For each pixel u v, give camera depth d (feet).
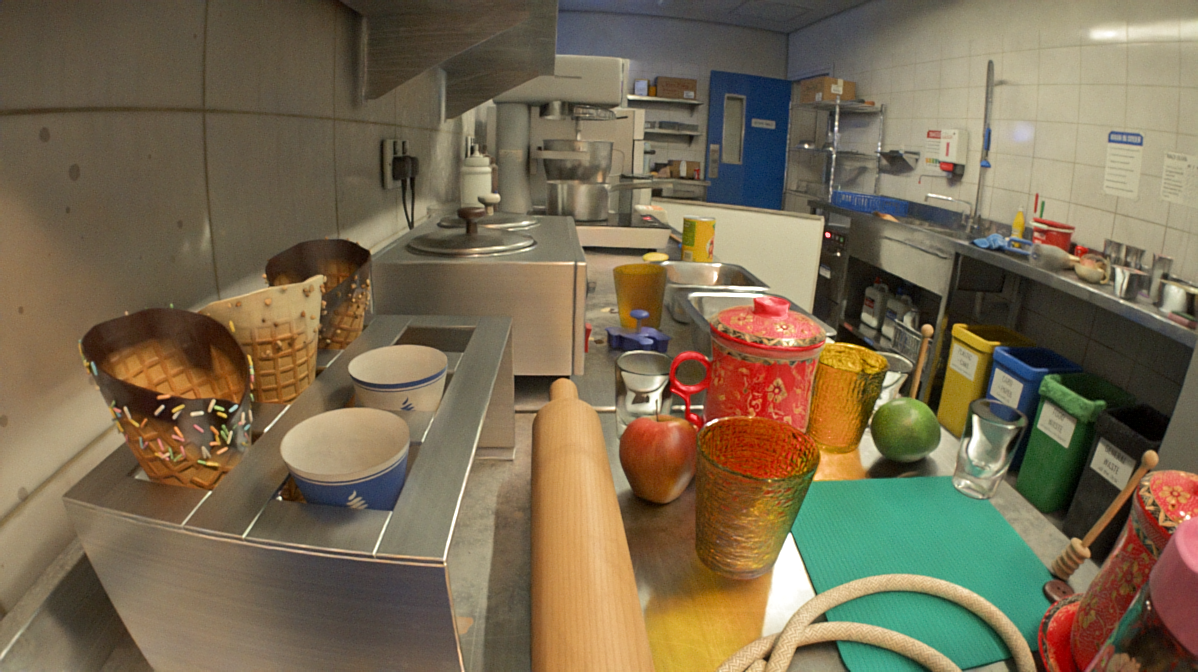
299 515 0.592
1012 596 0.878
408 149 3.197
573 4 15.441
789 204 18.573
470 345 1.168
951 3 8.563
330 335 1.109
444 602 0.573
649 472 1.216
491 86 4.201
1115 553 0.621
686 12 15.667
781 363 1.234
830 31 13.917
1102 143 5.609
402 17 2.172
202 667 0.632
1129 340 5.399
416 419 0.846
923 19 9.613
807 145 14.000
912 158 10.687
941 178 9.876
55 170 0.667
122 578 0.568
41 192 0.639
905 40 10.437
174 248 1.097
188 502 0.577
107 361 0.599
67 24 0.606
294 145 1.734
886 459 1.465
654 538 1.161
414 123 3.445
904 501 1.251
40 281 0.660
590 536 0.900
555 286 1.773
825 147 13.457
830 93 12.629
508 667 0.815
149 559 0.553
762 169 17.952
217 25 1.125
